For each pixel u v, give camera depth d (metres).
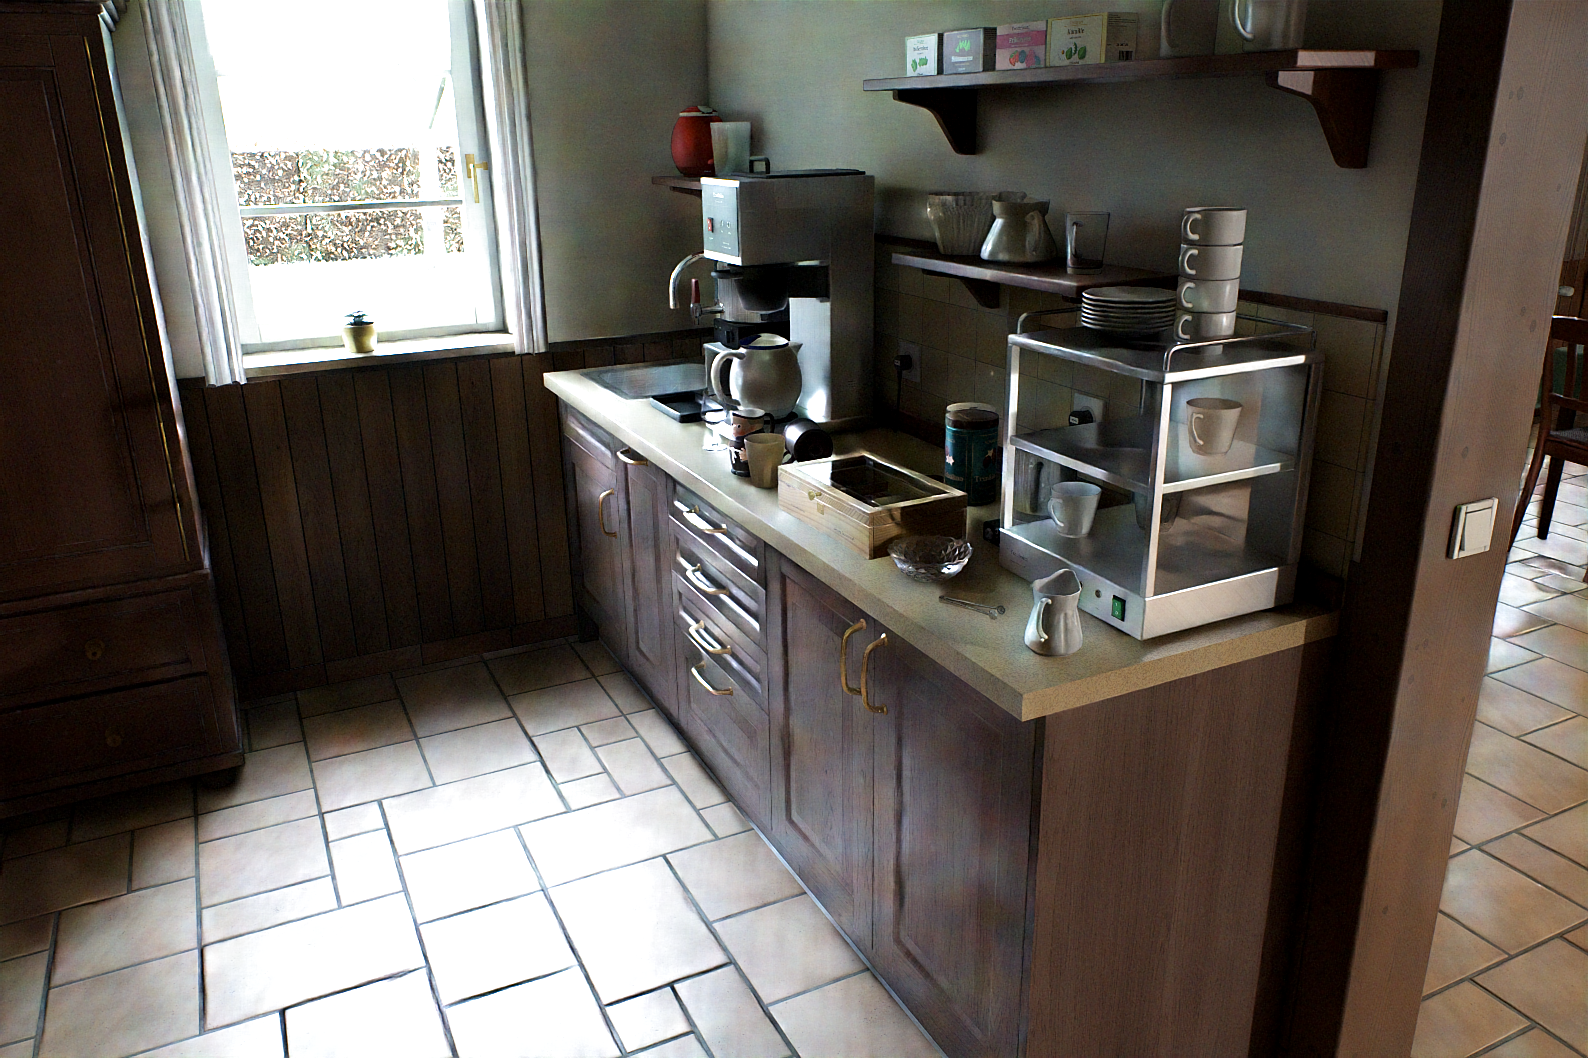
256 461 3.364
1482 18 1.462
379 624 3.655
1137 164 2.047
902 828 2.034
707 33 3.572
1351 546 1.766
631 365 3.688
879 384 2.957
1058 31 1.943
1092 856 1.709
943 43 2.243
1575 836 2.771
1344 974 1.903
